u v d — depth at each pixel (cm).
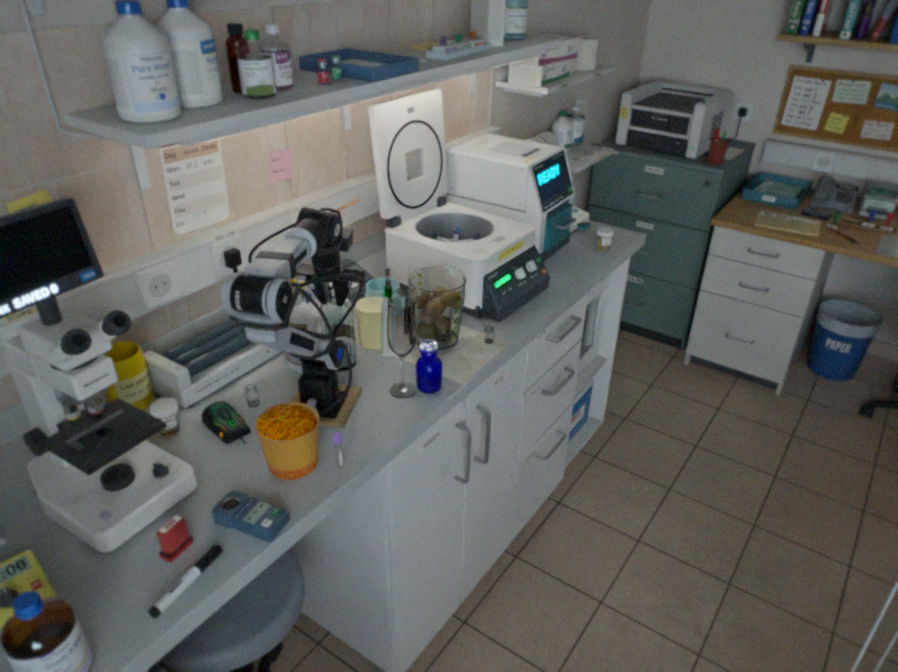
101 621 97.2
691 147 293.3
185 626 98.6
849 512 241.2
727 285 291.7
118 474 112.9
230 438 130.2
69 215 99.1
